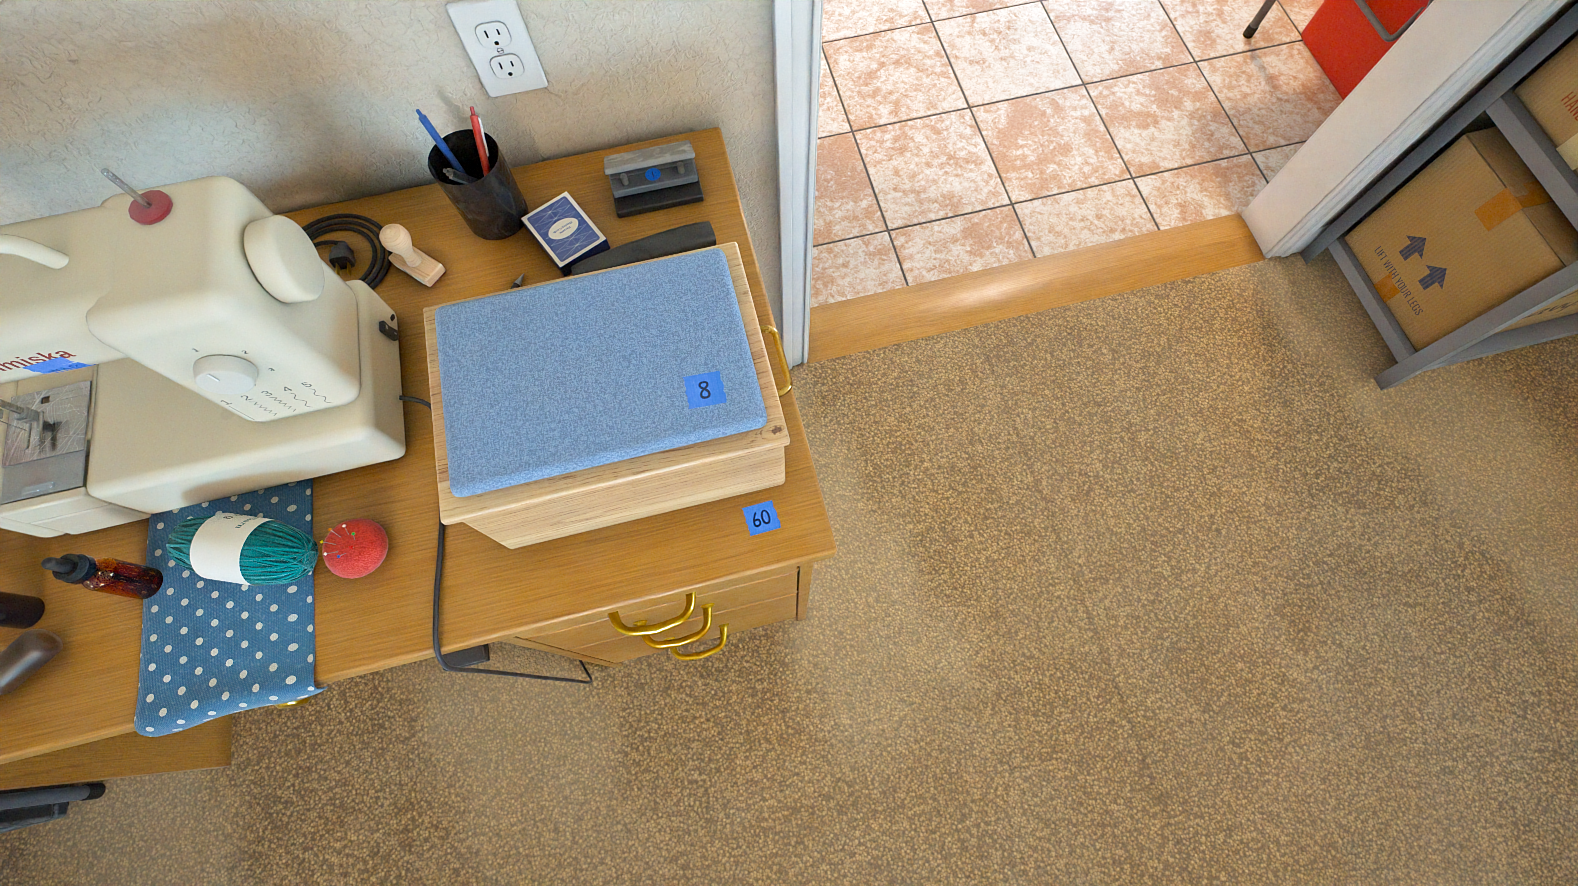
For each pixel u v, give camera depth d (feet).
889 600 4.769
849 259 5.703
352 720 4.543
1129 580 4.799
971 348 5.416
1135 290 5.577
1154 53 6.428
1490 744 4.427
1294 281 5.590
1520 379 5.281
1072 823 4.300
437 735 4.507
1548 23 3.847
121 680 2.273
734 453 2.007
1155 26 6.541
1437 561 4.822
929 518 4.961
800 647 4.670
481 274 2.786
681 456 2.003
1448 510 4.943
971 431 5.182
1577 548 4.843
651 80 2.812
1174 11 6.604
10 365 1.800
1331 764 4.397
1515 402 5.218
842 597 4.779
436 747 4.483
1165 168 5.983
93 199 2.698
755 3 2.617
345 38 2.375
